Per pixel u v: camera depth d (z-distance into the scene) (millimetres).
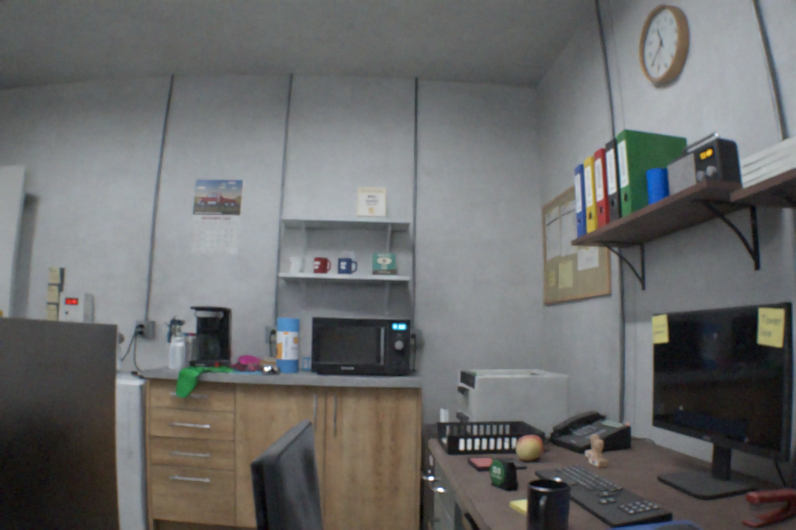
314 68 3123
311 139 3159
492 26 2625
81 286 2933
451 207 3178
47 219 2960
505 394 1980
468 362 3073
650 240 1914
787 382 890
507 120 3279
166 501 2304
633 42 2006
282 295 3032
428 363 3054
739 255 1396
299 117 3170
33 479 631
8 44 2476
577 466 1317
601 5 2286
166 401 2366
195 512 2311
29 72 2854
